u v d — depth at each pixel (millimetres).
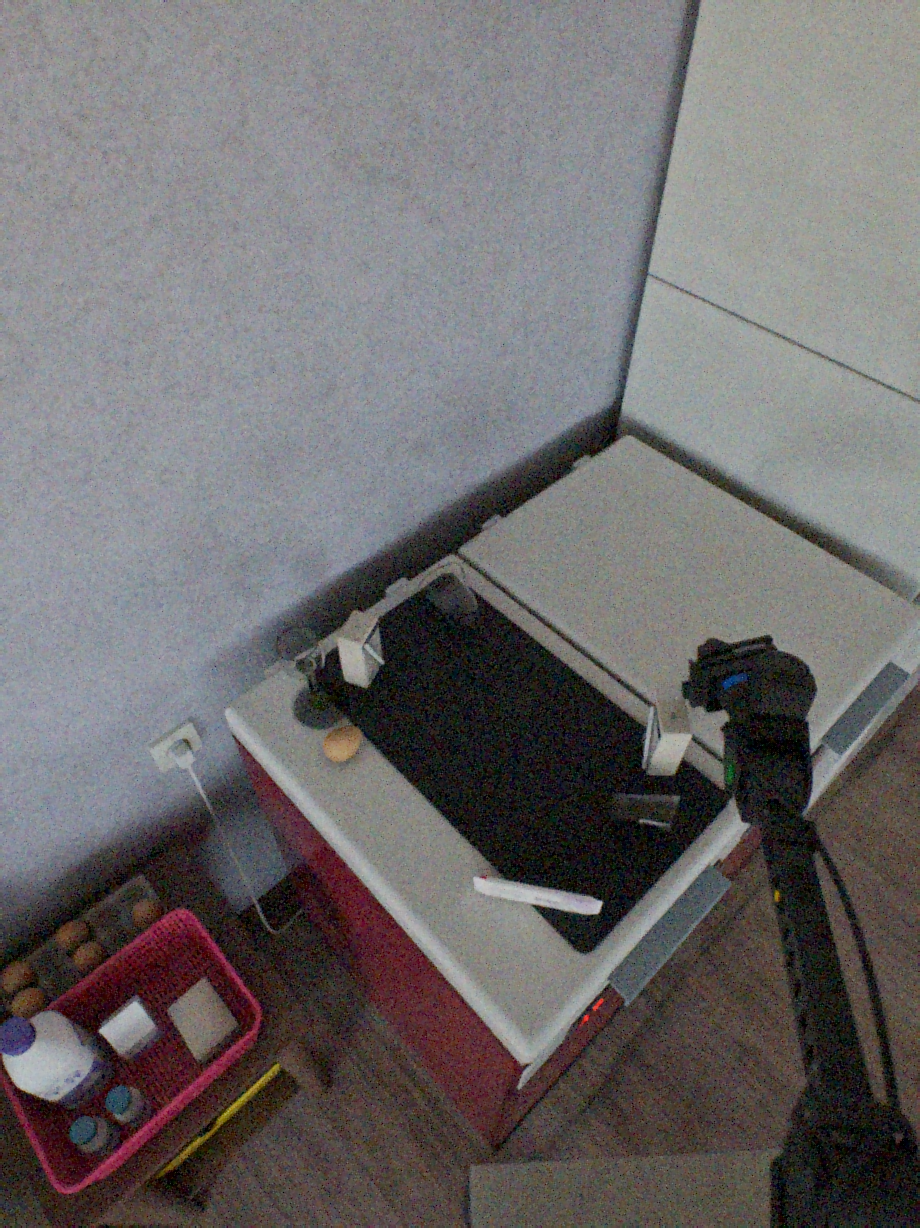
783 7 1016
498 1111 1217
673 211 1282
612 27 1045
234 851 1610
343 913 1314
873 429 1228
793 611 1255
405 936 1005
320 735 1112
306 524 1190
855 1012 1762
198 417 946
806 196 1118
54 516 889
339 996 1780
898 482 1244
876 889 1935
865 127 1019
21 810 1120
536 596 1274
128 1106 1061
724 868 1406
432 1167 1583
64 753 1114
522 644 1208
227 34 728
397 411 1186
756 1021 1750
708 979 1805
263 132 803
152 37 688
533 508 1401
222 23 720
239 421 992
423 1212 1538
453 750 1093
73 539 923
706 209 1238
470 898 970
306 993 1784
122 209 752
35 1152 1098
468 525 1512
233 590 1162
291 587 1251
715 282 1294
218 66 738
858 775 2128
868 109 1006
